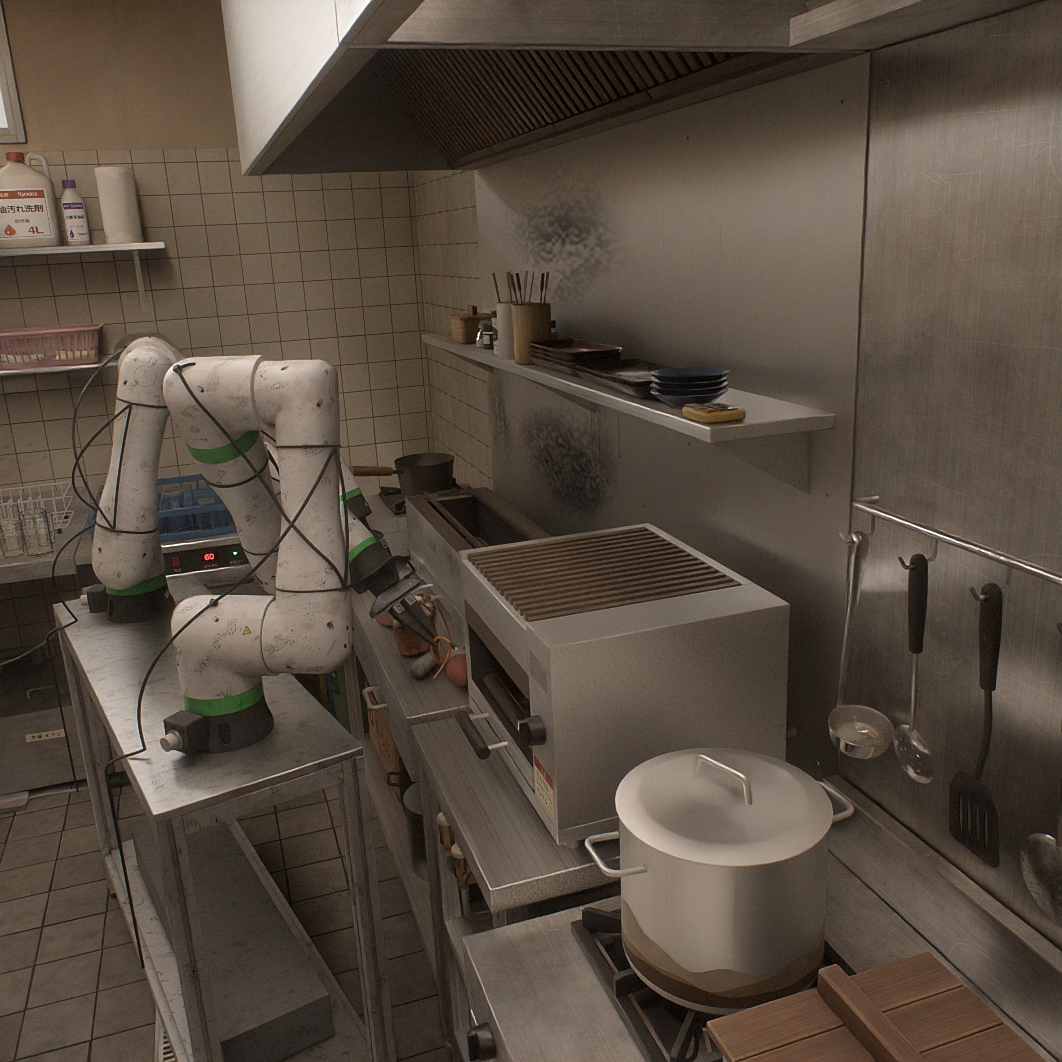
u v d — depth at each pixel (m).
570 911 1.359
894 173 1.179
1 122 3.176
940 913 1.236
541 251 2.383
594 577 1.560
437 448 3.786
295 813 3.004
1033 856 1.036
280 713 1.797
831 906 1.343
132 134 3.241
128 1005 2.265
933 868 1.239
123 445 2.009
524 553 1.709
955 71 1.068
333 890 2.635
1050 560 1.035
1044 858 1.020
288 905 2.365
